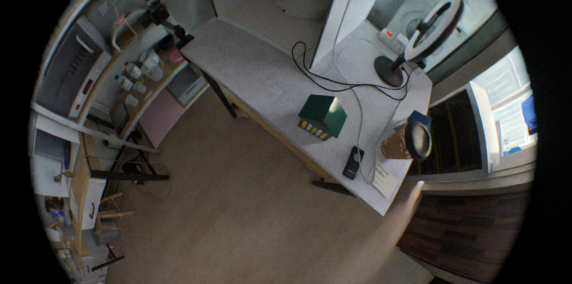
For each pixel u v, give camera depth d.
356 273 0.889
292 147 0.779
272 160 1.059
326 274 0.890
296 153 0.773
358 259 0.921
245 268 0.880
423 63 0.341
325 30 0.254
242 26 0.399
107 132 0.693
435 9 0.161
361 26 0.438
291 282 0.867
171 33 0.736
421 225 0.838
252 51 0.380
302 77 0.368
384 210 0.310
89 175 0.279
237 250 0.910
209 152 1.046
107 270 0.571
